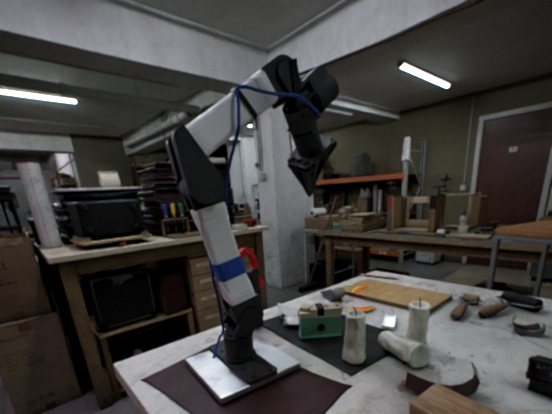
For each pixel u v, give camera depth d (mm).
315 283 3977
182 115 4429
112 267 1782
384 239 2804
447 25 2192
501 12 2305
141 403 591
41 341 1826
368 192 5701
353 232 3063
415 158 5036
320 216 3852
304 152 657
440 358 681
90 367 1798
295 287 4141
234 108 529
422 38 2356
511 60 3217
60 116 5238
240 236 2327
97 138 6828
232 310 612
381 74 3374
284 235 3940
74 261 1652
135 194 2274
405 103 4591
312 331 801
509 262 4416
